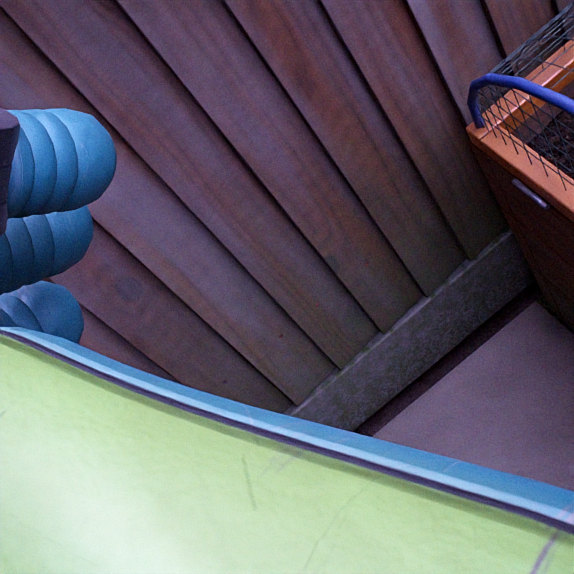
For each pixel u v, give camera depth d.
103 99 0.966
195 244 1.153
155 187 1.074
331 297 1.334
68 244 0.127
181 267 1.159
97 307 1.131
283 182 1.152
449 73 1.171
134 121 1.000
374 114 1.165
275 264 1.235
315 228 1.226
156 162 1.044
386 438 1.511
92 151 0.105
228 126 1.060
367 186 1.225
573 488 1.328
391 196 1.262
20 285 0.125
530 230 1.218
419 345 1.487
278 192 1.156
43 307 0.139
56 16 0.892
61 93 0.948
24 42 0.898
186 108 1.029
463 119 1.234
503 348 1.495
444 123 1.230
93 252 1.085
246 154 1.096
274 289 1.258
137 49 0.958
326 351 1.391
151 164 1.041
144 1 0.923
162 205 1.093
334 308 1.350
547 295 1.426
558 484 1.341
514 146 1.060
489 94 1.234
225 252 1.188
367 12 1.061
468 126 1.128
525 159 1.062
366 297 1.361
